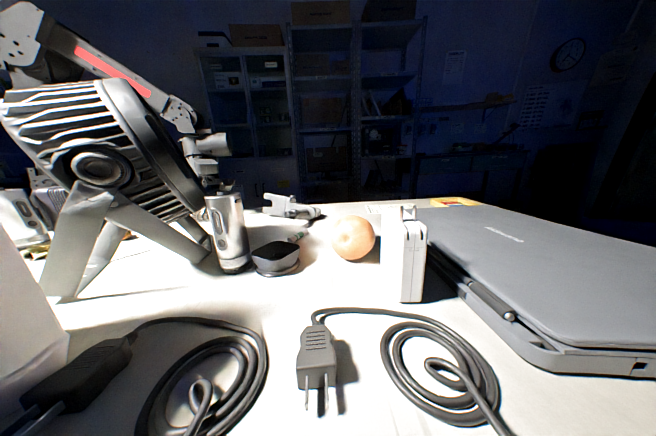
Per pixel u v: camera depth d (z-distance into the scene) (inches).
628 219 99.10
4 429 5.12
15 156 79.85
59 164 8.07
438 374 5.62
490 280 7.83
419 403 5.05
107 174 8.53
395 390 5.49
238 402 5.41
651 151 91.62
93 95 8.80
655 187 95.84
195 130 20.93
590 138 97.72
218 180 23.78
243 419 5.08
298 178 80.54
